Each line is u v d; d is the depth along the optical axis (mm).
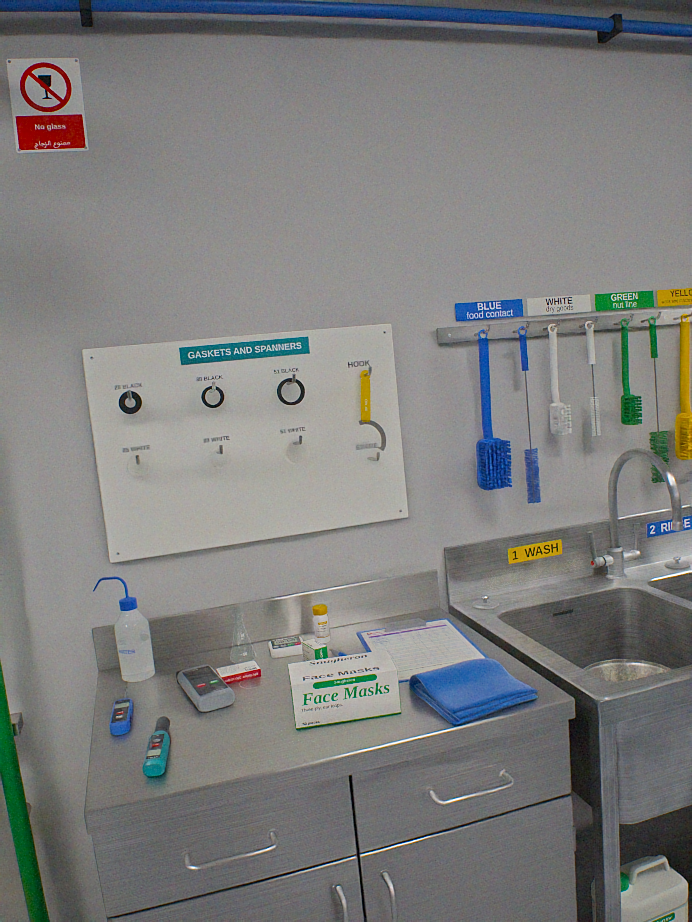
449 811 1293
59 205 1595
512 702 1306
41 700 1671
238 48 1671
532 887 1357
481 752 1300
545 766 1341
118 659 1683
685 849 1956
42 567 1648
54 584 1659
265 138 1706
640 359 2039
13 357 1595
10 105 1549
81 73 1583
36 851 1694
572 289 1962
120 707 1419
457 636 1672
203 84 1657
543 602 1859
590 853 1990
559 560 1999
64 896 1721
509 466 1855
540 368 1954
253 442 1742
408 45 1781
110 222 1627
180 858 1164
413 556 1897
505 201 1887
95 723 1404
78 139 1591
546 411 1970
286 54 1702
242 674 1546
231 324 1721
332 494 1807
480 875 1323
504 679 1382
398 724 1291
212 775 1176
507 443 1945
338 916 1250
